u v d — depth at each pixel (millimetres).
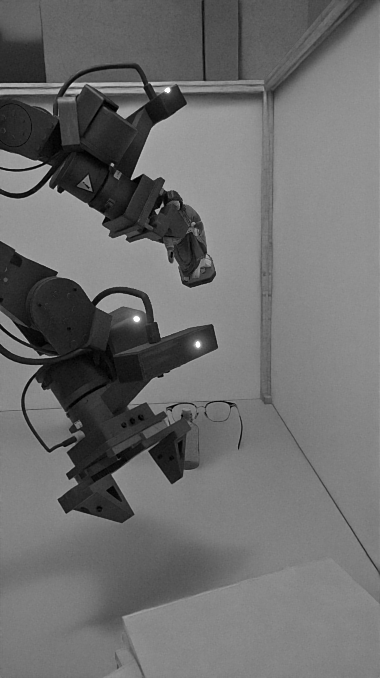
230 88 1067
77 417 552
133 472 906
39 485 873
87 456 521
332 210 755
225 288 1177
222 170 1120
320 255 816
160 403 1315
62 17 1110
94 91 632
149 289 1168
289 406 1048
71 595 620
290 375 1030
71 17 1112
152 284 1166
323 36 746
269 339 1189
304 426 946
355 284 680
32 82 1143
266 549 693
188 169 1116
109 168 691
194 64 1147
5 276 501
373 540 658
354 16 653
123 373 461
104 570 661
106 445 508
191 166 1115
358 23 642
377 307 616
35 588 634
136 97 1079
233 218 1144
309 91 841
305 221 888
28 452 995
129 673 459
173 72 1147
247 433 1050
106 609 597
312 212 848
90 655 537
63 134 639
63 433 1076
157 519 766
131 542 715
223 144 1109
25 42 1125
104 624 576
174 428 590
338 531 727
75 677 512
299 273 937
